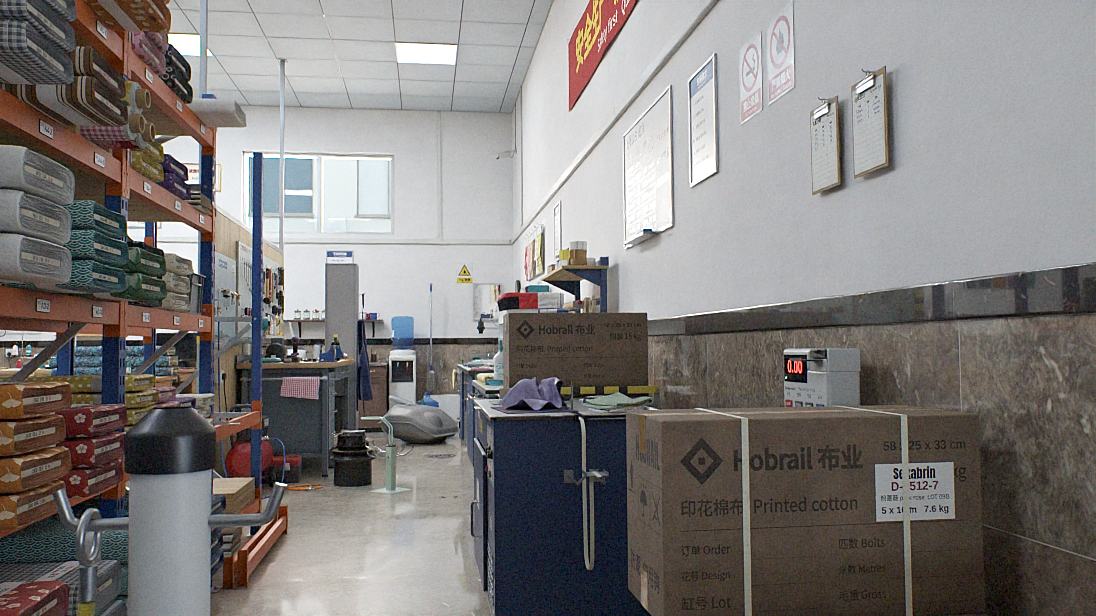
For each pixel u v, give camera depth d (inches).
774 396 106.67
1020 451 62.61
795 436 60.50
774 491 60.10
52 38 66.89
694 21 137.34
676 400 148.25
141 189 105.22
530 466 106.77
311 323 415.77
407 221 424.15
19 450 61.68
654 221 164.21
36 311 76.63
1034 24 62.24
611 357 145.85
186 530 22.12
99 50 95.20
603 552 107.50
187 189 124.22
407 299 422.40
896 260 80.51
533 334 144.25
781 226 106.45
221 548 128.19
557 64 285.41
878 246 83.70
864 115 84.64
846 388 81.59
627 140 185.87
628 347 146.32
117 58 97.85
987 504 66.30
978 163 68.57
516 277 414.28
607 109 207.55
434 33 323.38
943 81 73.17
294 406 262.89
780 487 60.17
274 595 135.49
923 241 76.15
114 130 88.76
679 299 149.15
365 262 420.52
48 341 398.44
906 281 78.85
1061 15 59.60
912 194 77.85
